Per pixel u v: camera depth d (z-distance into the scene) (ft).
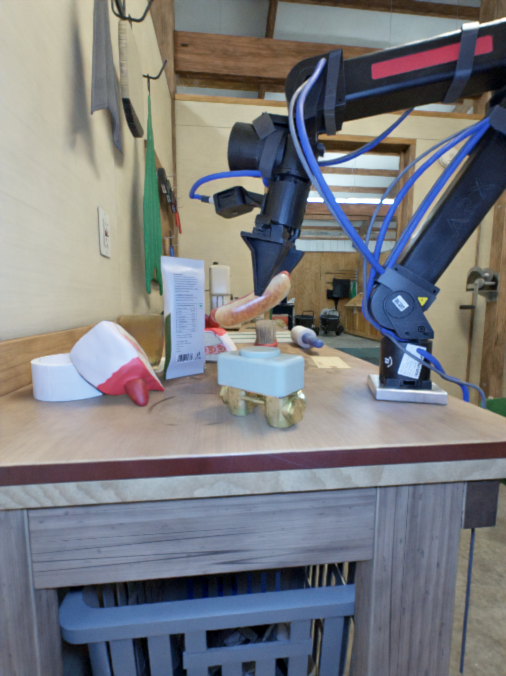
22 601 0.863
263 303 1.381
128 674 1.175
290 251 1.516
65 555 0.863
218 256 6.877
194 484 0.815
